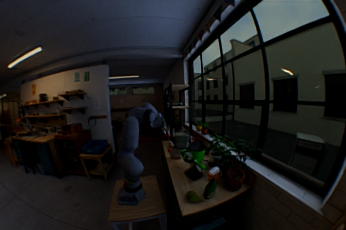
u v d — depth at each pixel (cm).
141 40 130.6
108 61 189.2
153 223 71.8
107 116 168.8
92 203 83.5
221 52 81.1
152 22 93.3
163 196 112.7
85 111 159.4
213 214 38.2
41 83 127.8
